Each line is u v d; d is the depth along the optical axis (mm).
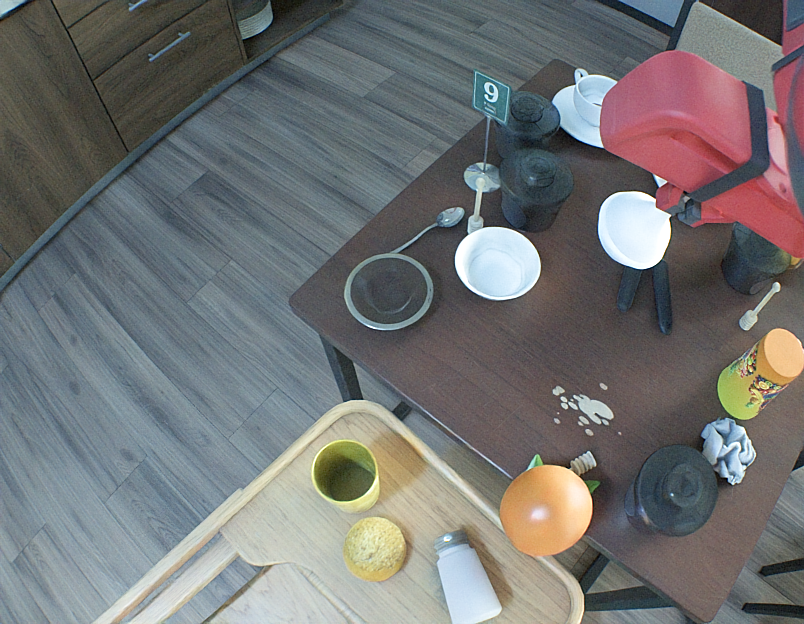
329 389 1537
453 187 863
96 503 1416
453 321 763
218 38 1840
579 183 857
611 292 769
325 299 788
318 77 2111
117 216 1864
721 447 630
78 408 1547
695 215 365
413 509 678
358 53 2169
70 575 1321
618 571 1272
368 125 1965
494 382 722
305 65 2154
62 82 1446
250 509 687
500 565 641
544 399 707
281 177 1879
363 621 632
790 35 237
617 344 734
